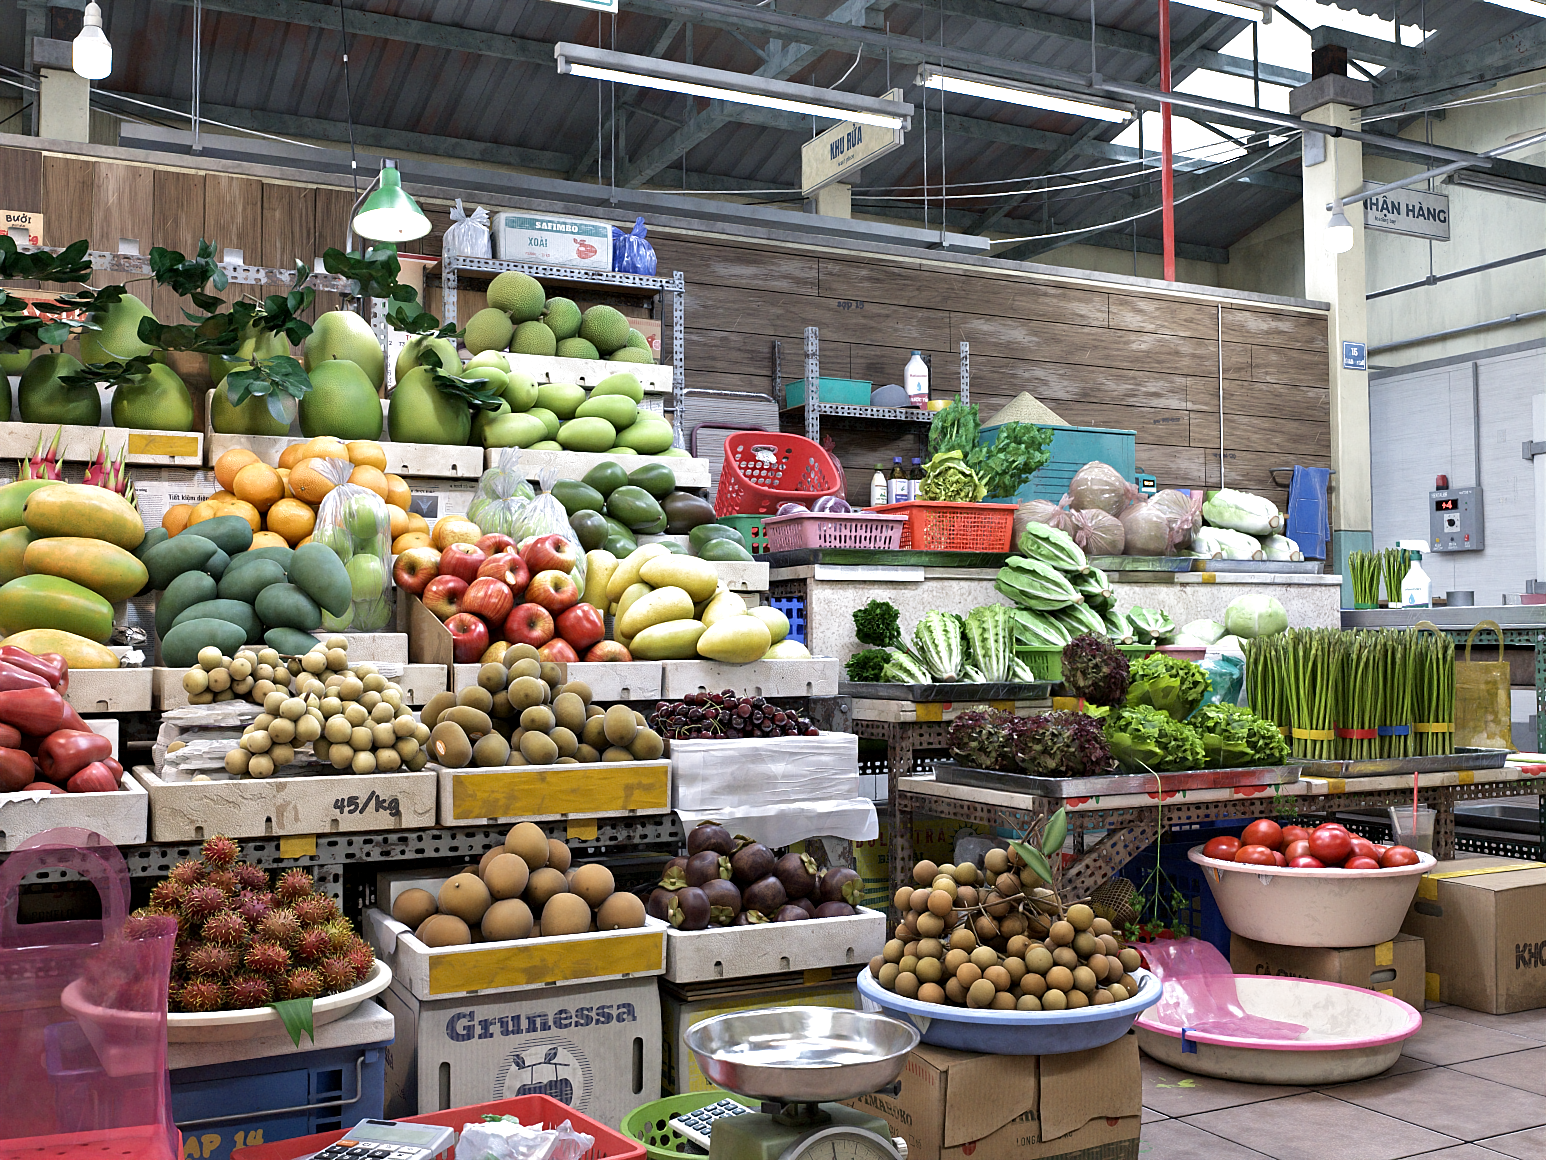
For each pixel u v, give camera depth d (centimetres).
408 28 892.6
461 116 998.8
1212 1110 241.5
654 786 236.2
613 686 265.6
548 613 266.3
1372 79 850.0
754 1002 230.0
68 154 481.4
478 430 340.5
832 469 529.7
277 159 552.3
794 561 386.4
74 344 326.8
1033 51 1004.3
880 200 1166.4
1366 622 456.5
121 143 532.6
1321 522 703.9
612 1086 215.6
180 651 235.7
